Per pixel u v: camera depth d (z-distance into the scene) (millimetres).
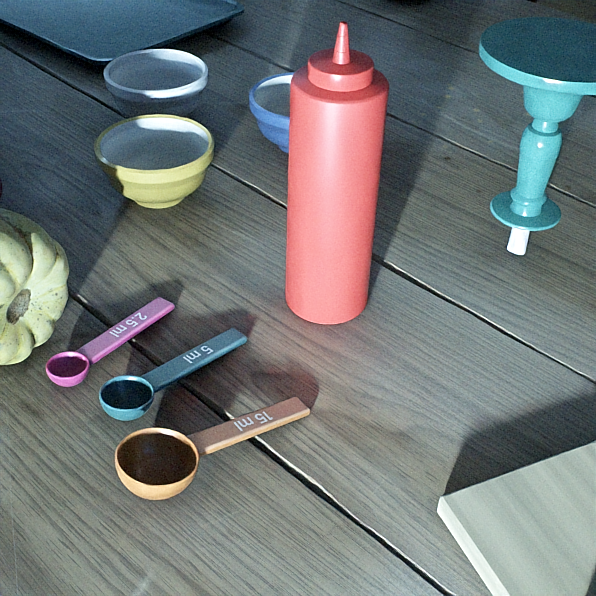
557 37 534
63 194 660
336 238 506
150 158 677
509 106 804
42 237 487
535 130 553
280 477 452
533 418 492
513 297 578
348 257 517
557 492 434
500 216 586
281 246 616
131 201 655
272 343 534
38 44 879
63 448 463
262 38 911
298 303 547
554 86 486
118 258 598
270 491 445
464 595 402
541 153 553
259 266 596
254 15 961
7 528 422
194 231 627
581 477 443
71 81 815
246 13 965
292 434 476
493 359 530
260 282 582
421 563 414
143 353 527
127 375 487
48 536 419
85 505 434
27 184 669
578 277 598
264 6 984
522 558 403
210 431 455
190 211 647
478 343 541
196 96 728
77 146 718
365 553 418
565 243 630
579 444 477
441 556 418
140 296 566
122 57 753
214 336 538
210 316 553
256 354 526
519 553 405
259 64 859
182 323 546
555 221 583
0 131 734
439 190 683
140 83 771
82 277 580
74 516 429
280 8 980
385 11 984
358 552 418
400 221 646
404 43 913
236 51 882
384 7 994
